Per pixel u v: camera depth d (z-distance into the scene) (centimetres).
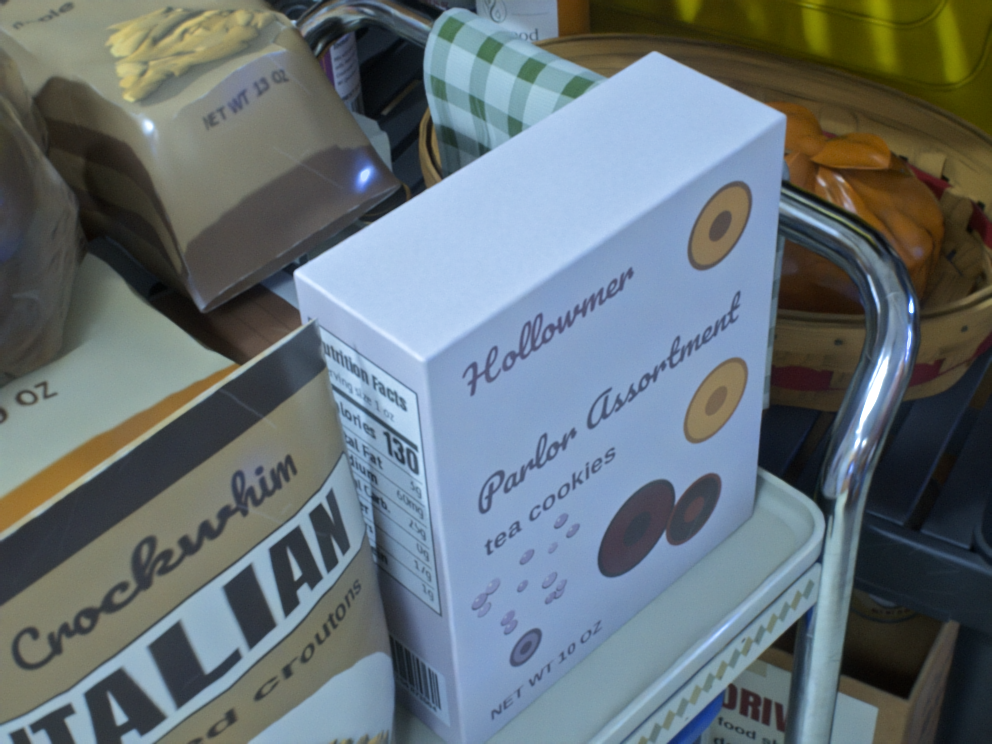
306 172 63.9
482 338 49.7
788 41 119.5
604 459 58.4
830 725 79.4
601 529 60.7
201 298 61.6
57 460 54.8
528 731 62.6
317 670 52.5
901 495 95.0
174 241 61.0
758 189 57.1
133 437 56.5
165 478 47.4
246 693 50.5
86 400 55.3
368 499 56.0
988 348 103.4
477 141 82.4
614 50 115.2
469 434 51.6
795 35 119.1
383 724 57.3
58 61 62.4
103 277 58.2
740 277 59.1
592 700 63.5
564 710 63.2
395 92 127.0
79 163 62.9
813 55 118.9
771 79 112.9
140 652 47.4
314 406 50.8
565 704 63.4
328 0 86.1
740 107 56.6
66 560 45.7
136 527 47.0
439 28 81.1
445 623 56.6
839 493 68.2
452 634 56.8
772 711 116.4
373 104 125.8
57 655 45.7
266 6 64.9
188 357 58.1
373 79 128.3
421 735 62.7
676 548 66.0
